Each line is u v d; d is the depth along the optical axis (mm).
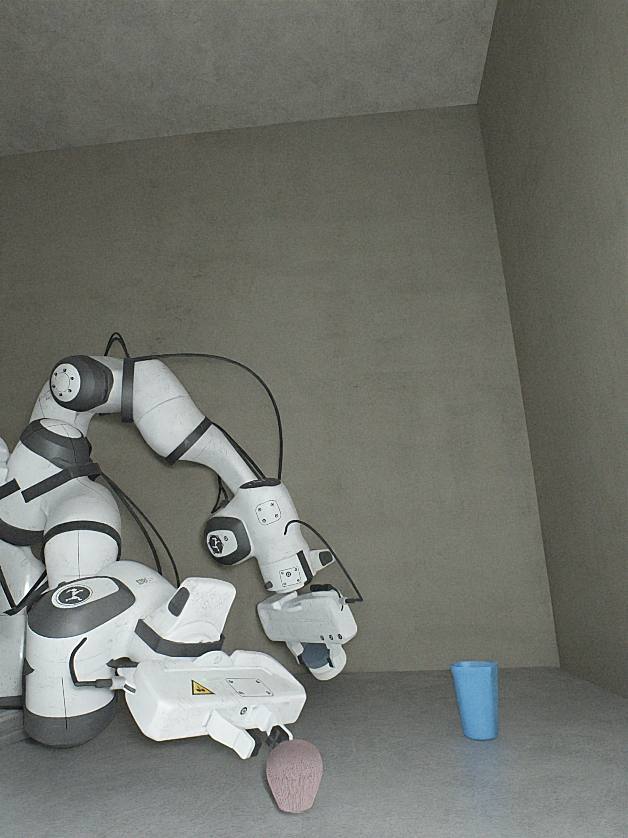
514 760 704
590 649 1383
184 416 1004
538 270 1612
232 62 2015
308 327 2018
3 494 885
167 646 589
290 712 605
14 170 2368
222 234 2168
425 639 1685
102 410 1062
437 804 574
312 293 2056
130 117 2234
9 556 1078
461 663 878
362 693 1194
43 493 882
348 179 2183
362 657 1688
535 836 489
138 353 2056
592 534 1332
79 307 2138
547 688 1159
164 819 559
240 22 1869
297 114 2254
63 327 2120
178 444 1003
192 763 743
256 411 1946
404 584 1736
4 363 2101
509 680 1273
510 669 1430
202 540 1837
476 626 1681
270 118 2269
